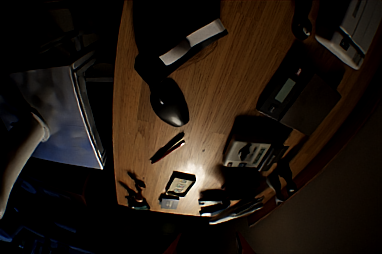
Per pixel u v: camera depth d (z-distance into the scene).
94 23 0.856
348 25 0.192
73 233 0.905
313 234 0.431
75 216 0.899
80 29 0.754
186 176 0.548
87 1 0.755
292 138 0.456
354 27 0.191
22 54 0.403
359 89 0.344
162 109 0.357
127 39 0.281
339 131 0.435
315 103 0.340
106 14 0.831
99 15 0.828
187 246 1.276
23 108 0.344
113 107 0.373
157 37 0.283
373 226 0.233
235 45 0.295
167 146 0.457
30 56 0.449
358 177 0.339
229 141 0.452
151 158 0.487
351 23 0.188
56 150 0.453
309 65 0.313
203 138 0.441
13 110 0.344
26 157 0.309
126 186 0.590
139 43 0.287
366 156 0.328
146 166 0.511
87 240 0.886
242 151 0.421
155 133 0.426
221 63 0.318
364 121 0.345
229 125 0.417
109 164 1.079
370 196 0.279
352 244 0.272
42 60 0.949
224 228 1.058
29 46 0.776
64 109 0.357
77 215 0.878
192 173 0.538
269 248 0.609
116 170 0.526
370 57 0.278
